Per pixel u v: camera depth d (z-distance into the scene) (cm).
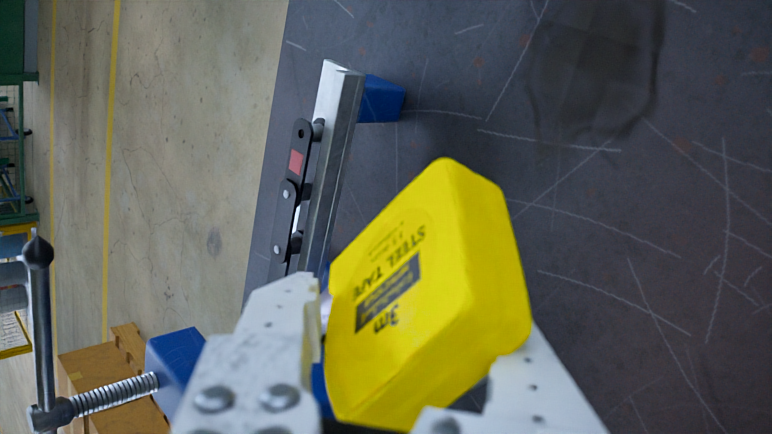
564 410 9.7
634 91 27.4
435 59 35.9
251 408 8.4
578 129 29.8
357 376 13.1
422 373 11.8
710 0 24.3
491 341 11.3
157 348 36.6
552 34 30.1
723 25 24.1
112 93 297.8
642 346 28.8
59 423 31.6
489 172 34.2
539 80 30.9
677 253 27.0
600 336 30.4
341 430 9.0
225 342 10.2
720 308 25.8
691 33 25.1
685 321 27.0
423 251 13.0
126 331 309.8
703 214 25.9
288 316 13.3
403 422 12.9
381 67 39.3
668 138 26.6
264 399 8.5
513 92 32.3
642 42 26.8
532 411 9.7
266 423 8.1
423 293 12.2
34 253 26.8
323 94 37.1
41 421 30.9
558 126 30.6
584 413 9.6
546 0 30.0
